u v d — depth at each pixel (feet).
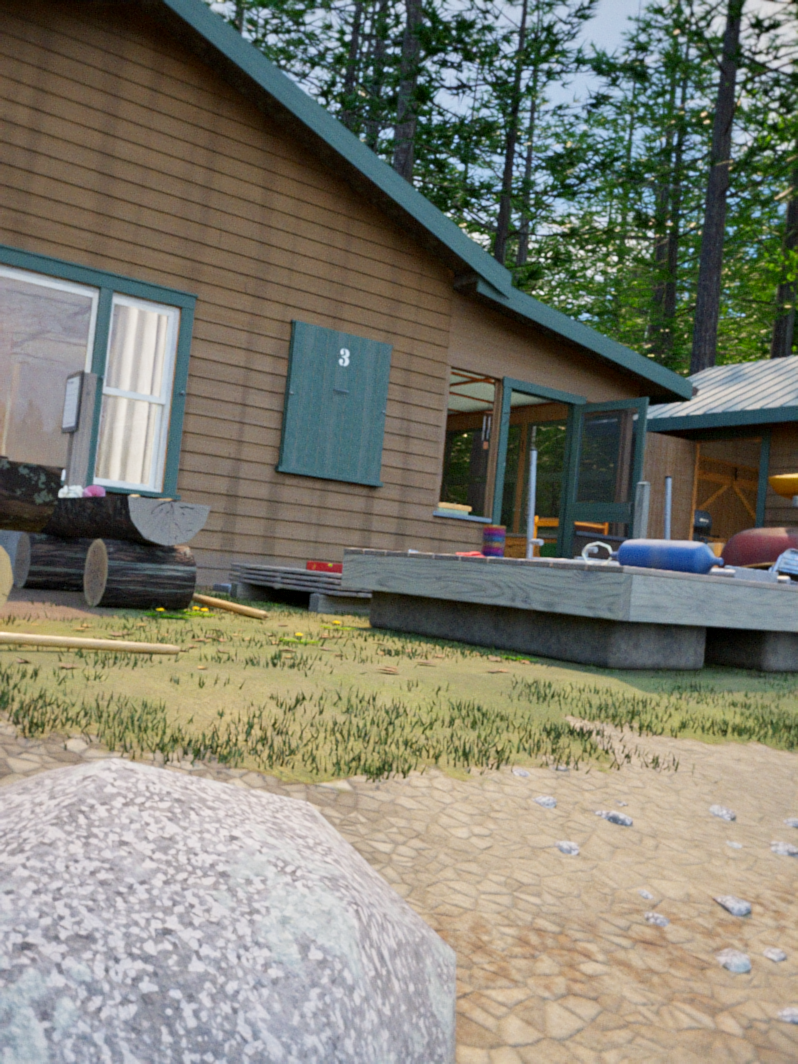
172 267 23.067
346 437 25.833
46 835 1.937
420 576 11.936
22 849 1.894
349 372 25.846
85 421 17.004
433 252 27.510
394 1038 1.944
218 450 23.861
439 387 27.858
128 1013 1.610
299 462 25.008
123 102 22.313
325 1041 1.740
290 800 2.783
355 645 9.943
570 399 31.066
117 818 2.069
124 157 22.325
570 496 31.012
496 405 29.540
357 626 13.151
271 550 24.775
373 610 13.152
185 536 12.193
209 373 23.679
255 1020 1.710
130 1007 1.621
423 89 51.215
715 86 54.536
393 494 26.984
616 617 9.436
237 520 24.217
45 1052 1.494
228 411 24.003
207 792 2.402
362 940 2.004
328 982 1.851
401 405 27.100
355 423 25.991
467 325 28.610
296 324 24.873
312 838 2.452
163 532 12.022
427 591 11.798
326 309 25.588
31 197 21.163
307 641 9.625
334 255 25.705
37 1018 1.532
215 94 23.636
